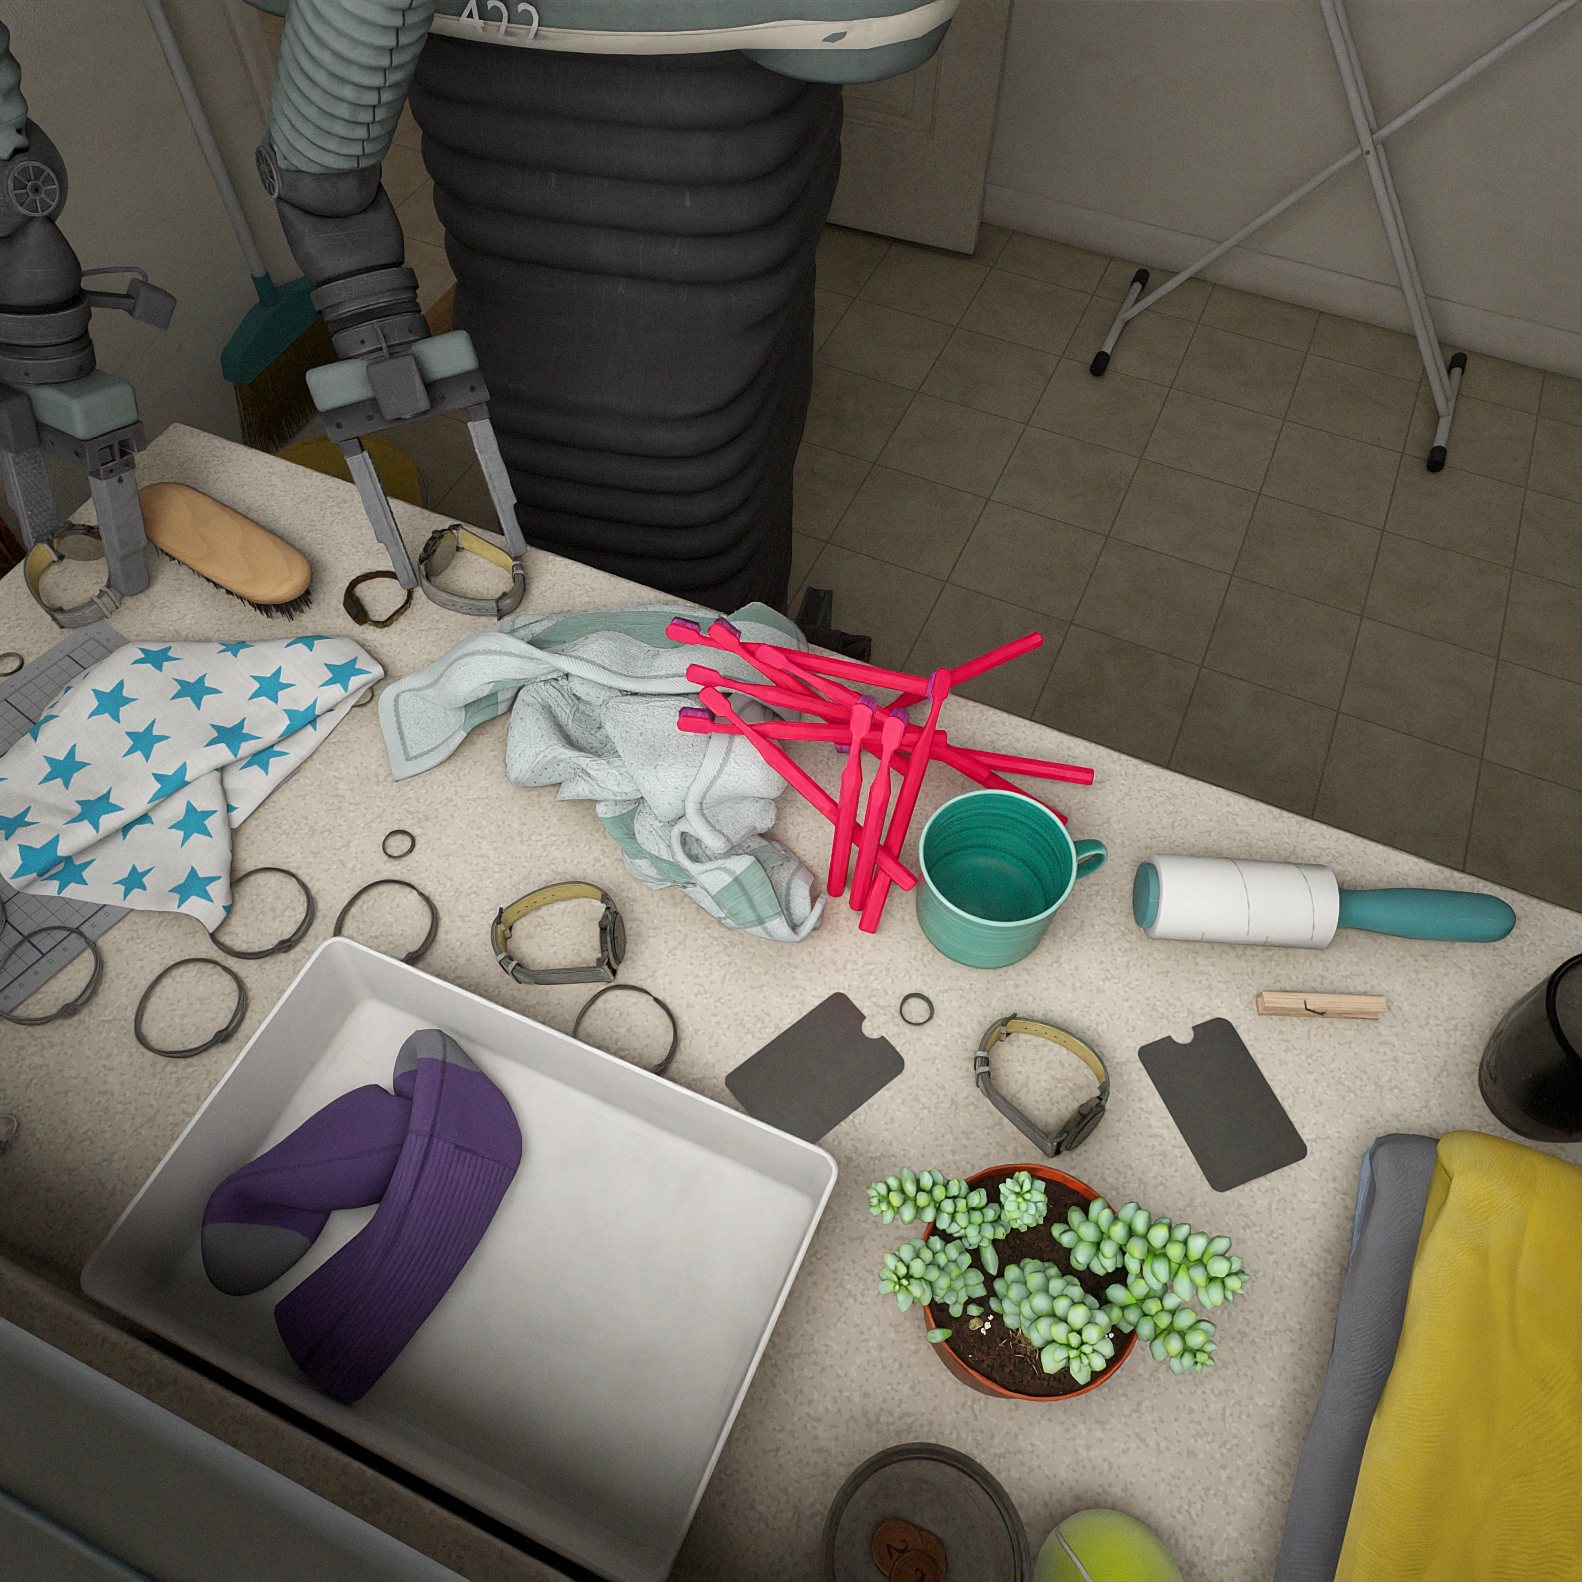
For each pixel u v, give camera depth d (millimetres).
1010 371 2450
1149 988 735
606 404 1064
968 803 727
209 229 1860
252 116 1860
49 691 841
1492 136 2211
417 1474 528
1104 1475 593
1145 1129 688
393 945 743
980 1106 693
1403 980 741
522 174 979
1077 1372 479
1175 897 715
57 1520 304
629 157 939
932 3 808
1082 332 2522
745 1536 577
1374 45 2178
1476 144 2232
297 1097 683
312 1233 634
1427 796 1902
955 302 2571
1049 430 2355
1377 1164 632
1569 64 2083
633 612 840
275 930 747
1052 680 2016
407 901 759
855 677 771
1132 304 2543
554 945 744
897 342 2495
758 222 990
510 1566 489
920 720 843
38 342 754
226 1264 610
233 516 887
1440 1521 520
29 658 860
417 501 1879
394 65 662
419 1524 496
